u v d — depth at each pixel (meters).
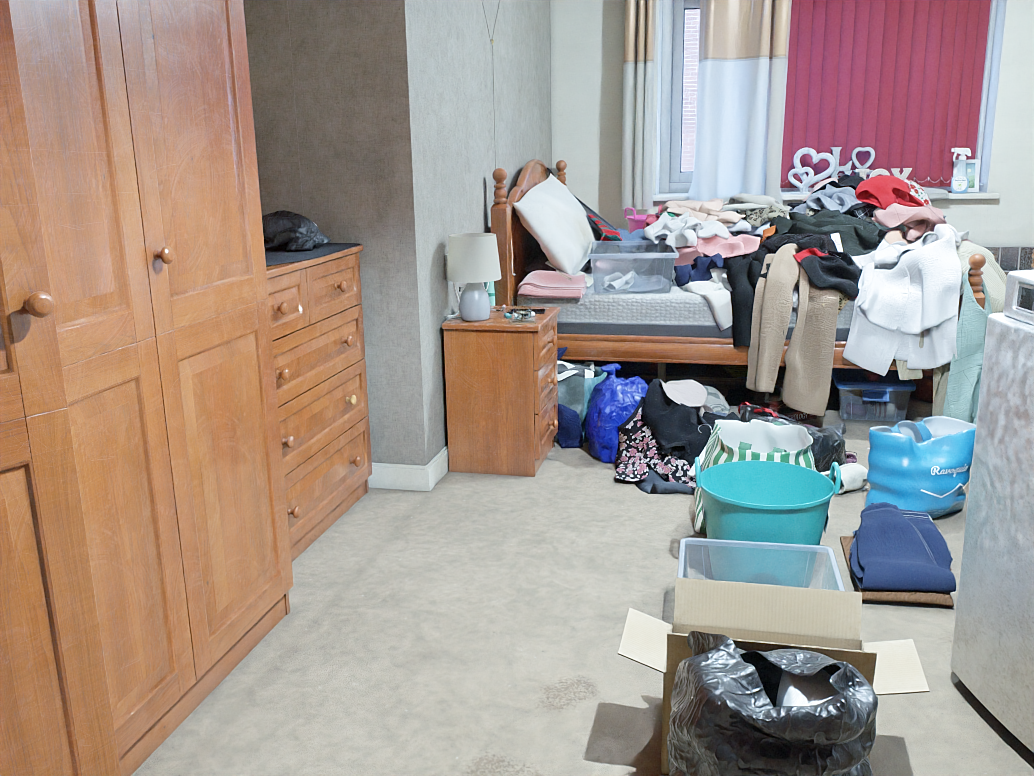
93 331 1.789
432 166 3.513
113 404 1.859
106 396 1.843
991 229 5.203
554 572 2.893
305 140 3.367
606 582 2.820
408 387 3.516
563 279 4.372
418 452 3.574
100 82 1.786
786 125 5.406
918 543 2.866
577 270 4.454
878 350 3.973
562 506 3.412
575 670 2.356
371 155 3.325
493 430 3.707
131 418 1.914
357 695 2.269
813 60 5.293
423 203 3.432
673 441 3.638
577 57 5.471
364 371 3.456
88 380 1.780
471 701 2.235
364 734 2.118
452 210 3.775
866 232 4.413
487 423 3.705
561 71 5.510
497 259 3.608
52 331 1.410
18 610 1.429
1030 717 1.947
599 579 2.841
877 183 4.713
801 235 4.527
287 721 2.172
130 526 1.924
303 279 2.946
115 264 1.851
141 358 1.935
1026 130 5.044
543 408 3.737
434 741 2.088
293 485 2.953
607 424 3.782
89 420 1.789
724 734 1.556
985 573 2.081
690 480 3.544
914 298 3.950
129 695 1.946
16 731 1.453
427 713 2.191
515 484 3.641
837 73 5.271
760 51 5.090
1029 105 5.011
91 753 1.558
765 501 2.940
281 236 3.136
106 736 1.576
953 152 5.242
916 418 4.375
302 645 2.501
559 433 4.075
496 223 4.215
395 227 3.372
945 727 2.100
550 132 5.580
